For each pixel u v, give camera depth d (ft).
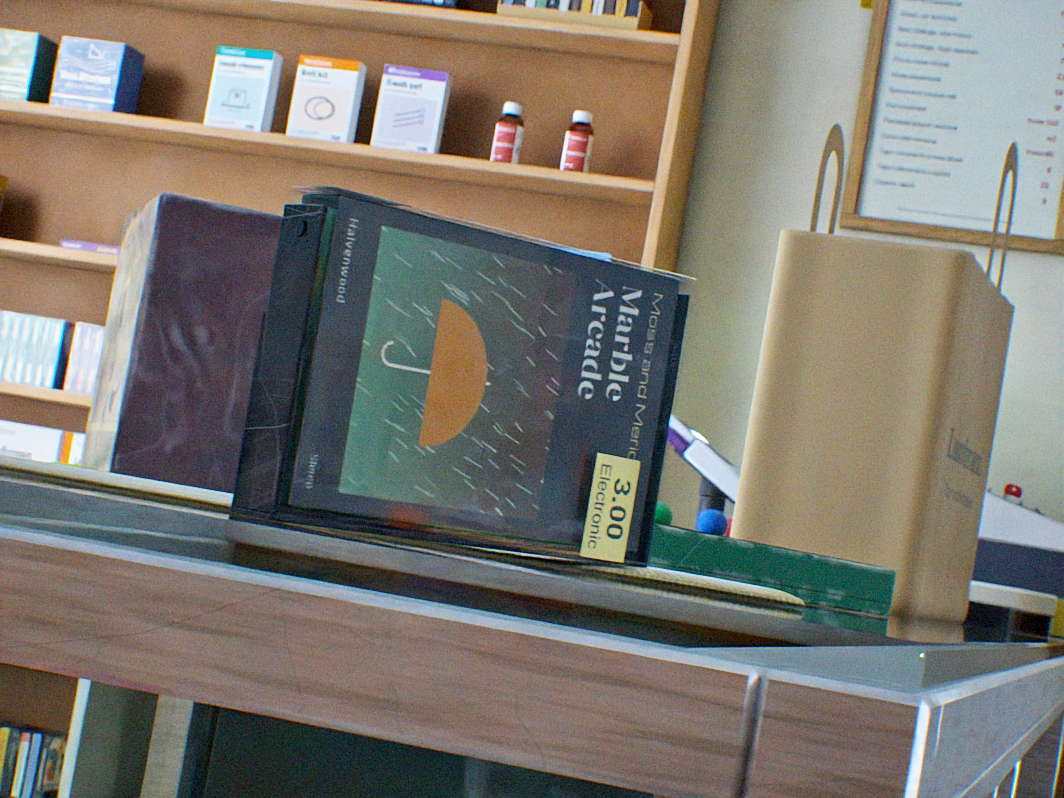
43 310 12.103
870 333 4.097
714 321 11.211
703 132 11.329
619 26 11.054
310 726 5.148
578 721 1.157
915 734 1.114
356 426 1.574
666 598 4.861
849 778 1.119
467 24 11.236
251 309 2.987
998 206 4.298
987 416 4.551
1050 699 3.229
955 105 11.008
